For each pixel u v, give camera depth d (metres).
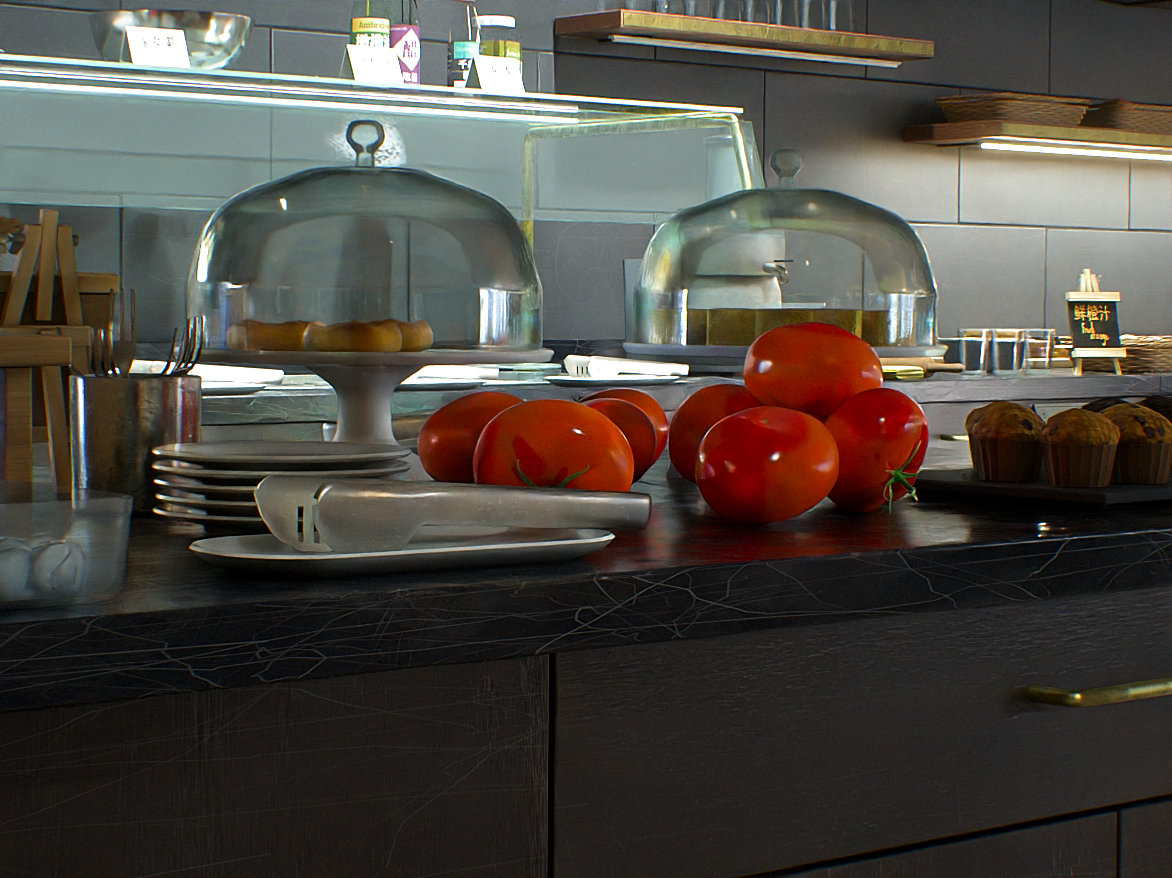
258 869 1.242
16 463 1.476
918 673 1.542
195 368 3.580
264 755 1.241
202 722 1.217
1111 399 2.001
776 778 1.468
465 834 1.323
